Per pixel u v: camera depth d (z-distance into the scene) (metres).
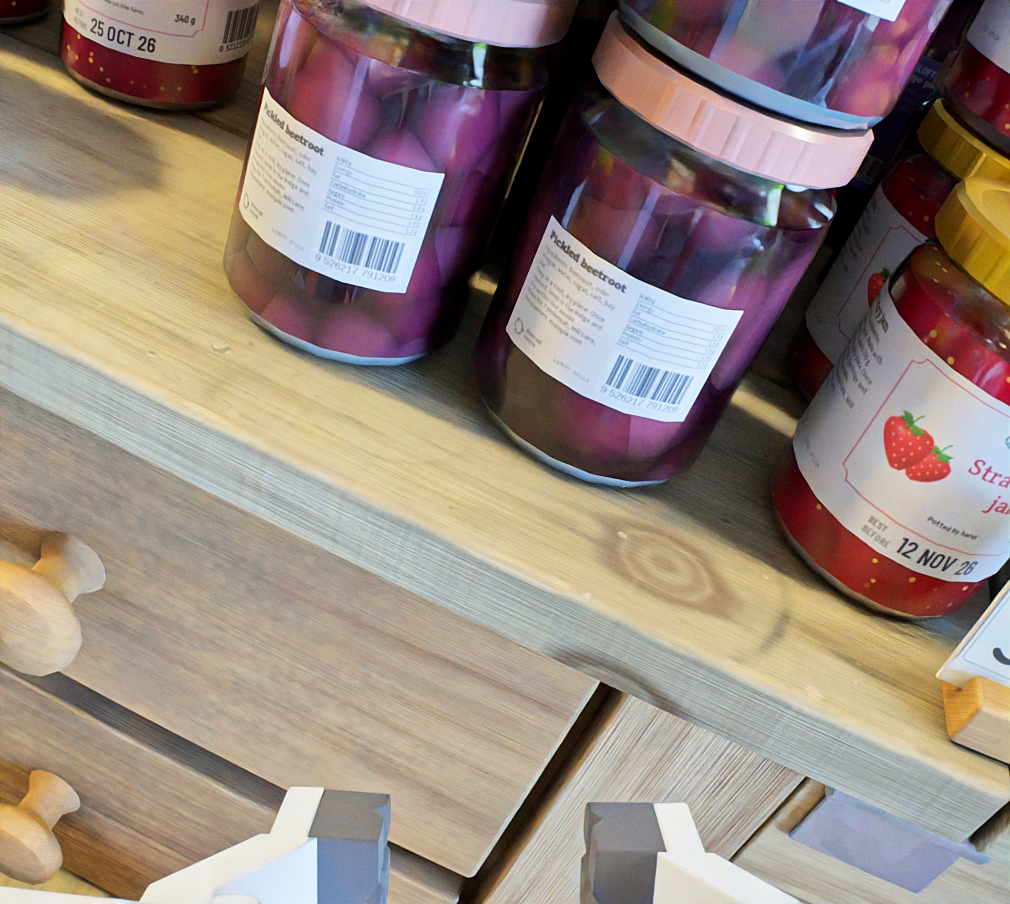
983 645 0.254
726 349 0.265
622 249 0.249
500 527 0.268
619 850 0.136
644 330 0.257
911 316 0.258
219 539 0.302
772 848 0.304
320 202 0.263
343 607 0.301
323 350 0.289
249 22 0.373
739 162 0.231
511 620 0.268
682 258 0.245
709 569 0.282
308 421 0.274
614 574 0.268
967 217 0.245
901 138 0.394
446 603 0.272
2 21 0.382
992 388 0.244
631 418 0.274
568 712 0.297
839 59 0.216
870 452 0.270
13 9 0.381
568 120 0.260
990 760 0.260
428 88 0.244
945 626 0.297
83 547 0.320
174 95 0.368
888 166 0.398
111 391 0.267
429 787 0.334
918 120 0.383
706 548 0.288
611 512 0.287
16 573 0.294
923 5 0.214
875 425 0.267
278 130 0.262
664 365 0.263
